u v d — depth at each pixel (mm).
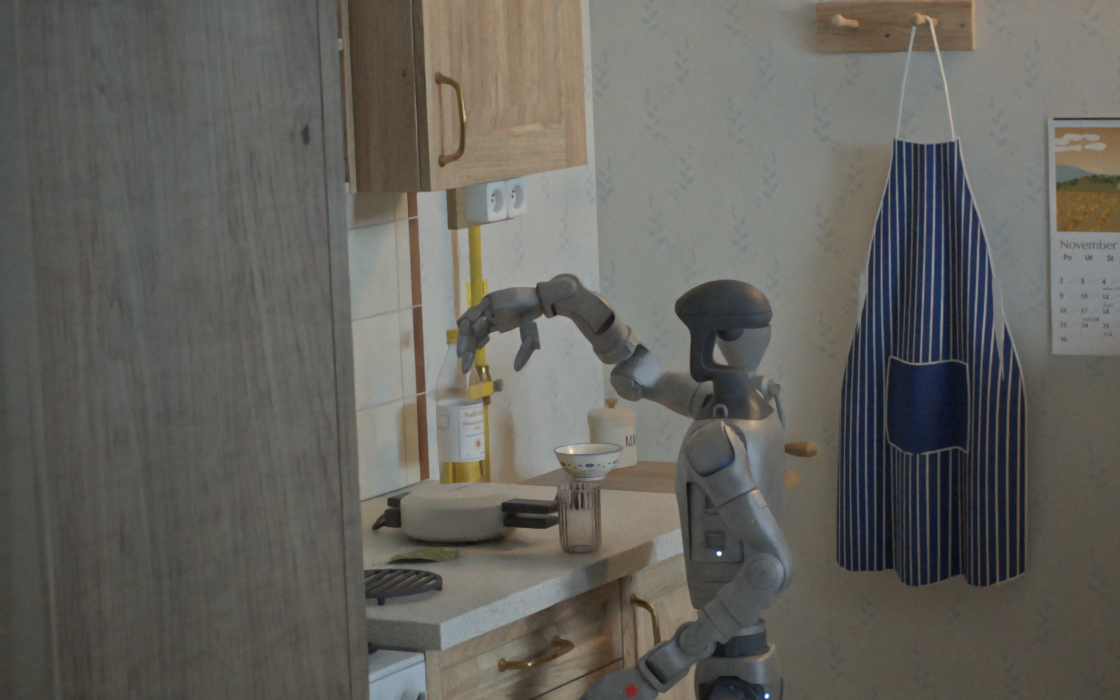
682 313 4791
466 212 5328
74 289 1410
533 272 6011
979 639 5957
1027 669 5920
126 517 1448
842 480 5966
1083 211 5744
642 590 5144
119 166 1435
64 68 1399
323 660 1590
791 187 6012
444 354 5747
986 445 5802
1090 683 5866
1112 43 5681
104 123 1425
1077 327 5779
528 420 6013
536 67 5306
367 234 5498
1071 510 5837
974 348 5801
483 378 5747
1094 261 5747
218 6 1496
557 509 5084
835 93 5944
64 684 1413
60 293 1402
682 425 6189
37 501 1079
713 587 4811
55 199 1397
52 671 1089
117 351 1438
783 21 5973
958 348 5844
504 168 5226
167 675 1479
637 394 5032
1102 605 5834
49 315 1396
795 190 6009
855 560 5971
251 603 1535
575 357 6160
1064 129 5740
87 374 1420
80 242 1413
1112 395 5770
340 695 1604
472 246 5723
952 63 5827
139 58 1445
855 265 5972
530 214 5994
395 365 5589
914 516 5873
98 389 1427
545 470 6074
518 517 5090
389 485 5585
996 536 5829
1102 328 5757
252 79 1521
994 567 5838
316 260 1573
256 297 1530
